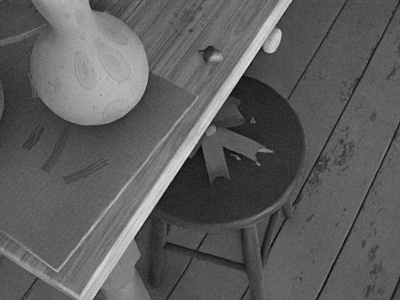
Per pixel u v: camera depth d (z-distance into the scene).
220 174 0.902
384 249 1.301
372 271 1.276
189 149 0.598
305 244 1.321
